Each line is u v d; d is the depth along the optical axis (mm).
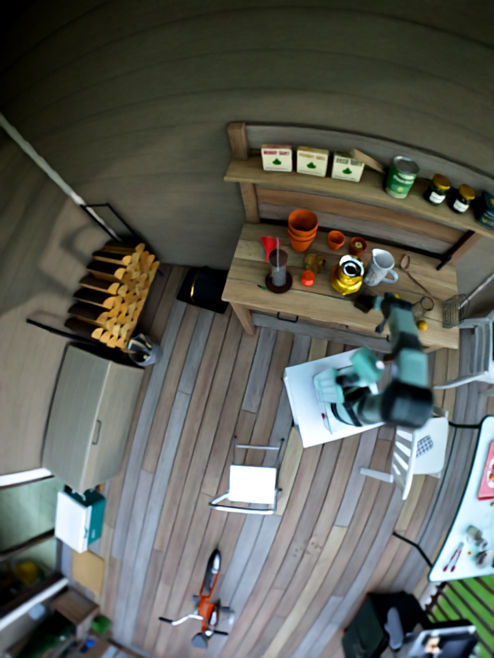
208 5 359
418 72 397
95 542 1774
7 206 1065
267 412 1930
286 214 1294
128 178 1305
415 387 431
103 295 1769
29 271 1359
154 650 1220
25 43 387
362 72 483
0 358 1227
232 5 355
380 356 1886
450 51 279
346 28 356
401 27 287
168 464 1932
